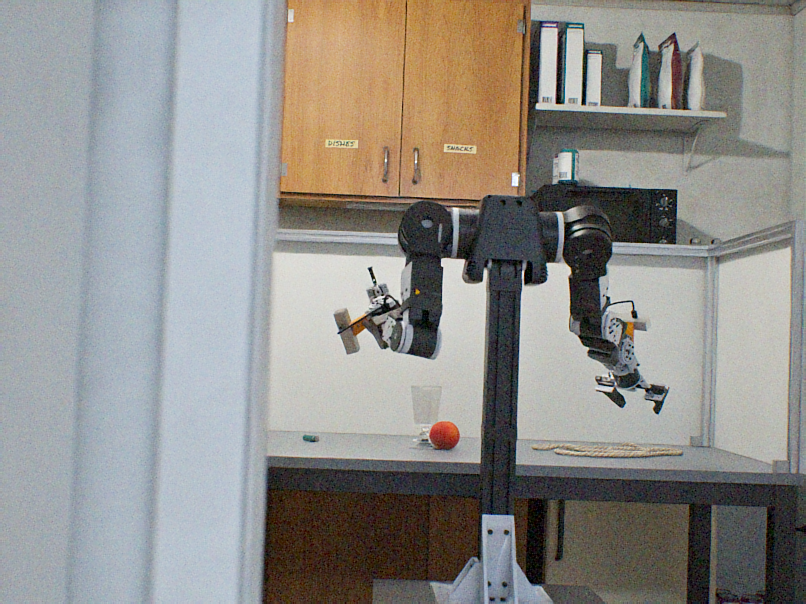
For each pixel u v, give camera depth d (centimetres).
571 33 383.5
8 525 66.5
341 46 370.1
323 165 368.4
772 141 406.9
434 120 370.2
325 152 368.6
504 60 371.8
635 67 388.1
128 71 84.7
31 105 67.8
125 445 83.6
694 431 328.5
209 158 83.2
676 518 343.3
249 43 83.7
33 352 70.2
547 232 222.7
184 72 83.4
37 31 68.4
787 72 408.1
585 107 377.6
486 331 226.6
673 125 395.0
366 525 336.1
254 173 83.6
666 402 328.7
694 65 388.7
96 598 83.1
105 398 83.7
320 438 304.5
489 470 223.2
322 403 326.4
